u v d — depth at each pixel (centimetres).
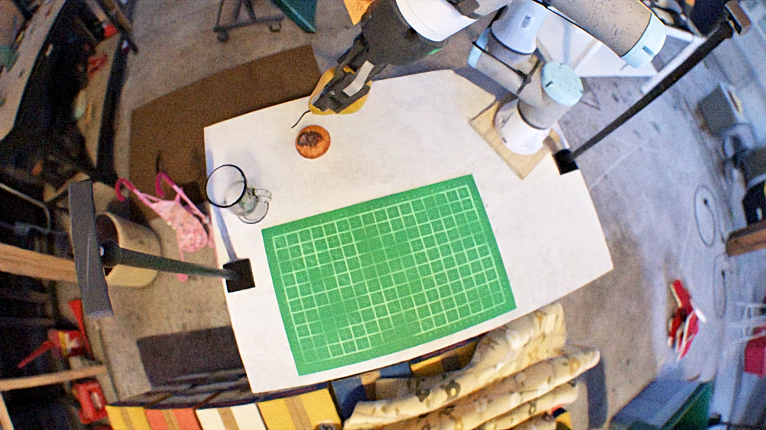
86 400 93.4
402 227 60.4
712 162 169.0
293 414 68.2
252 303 55.6
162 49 171.5
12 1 58.0
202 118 155.1
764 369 80.5
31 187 120.8
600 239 61.4
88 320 117.5
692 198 156.5
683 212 152.7
